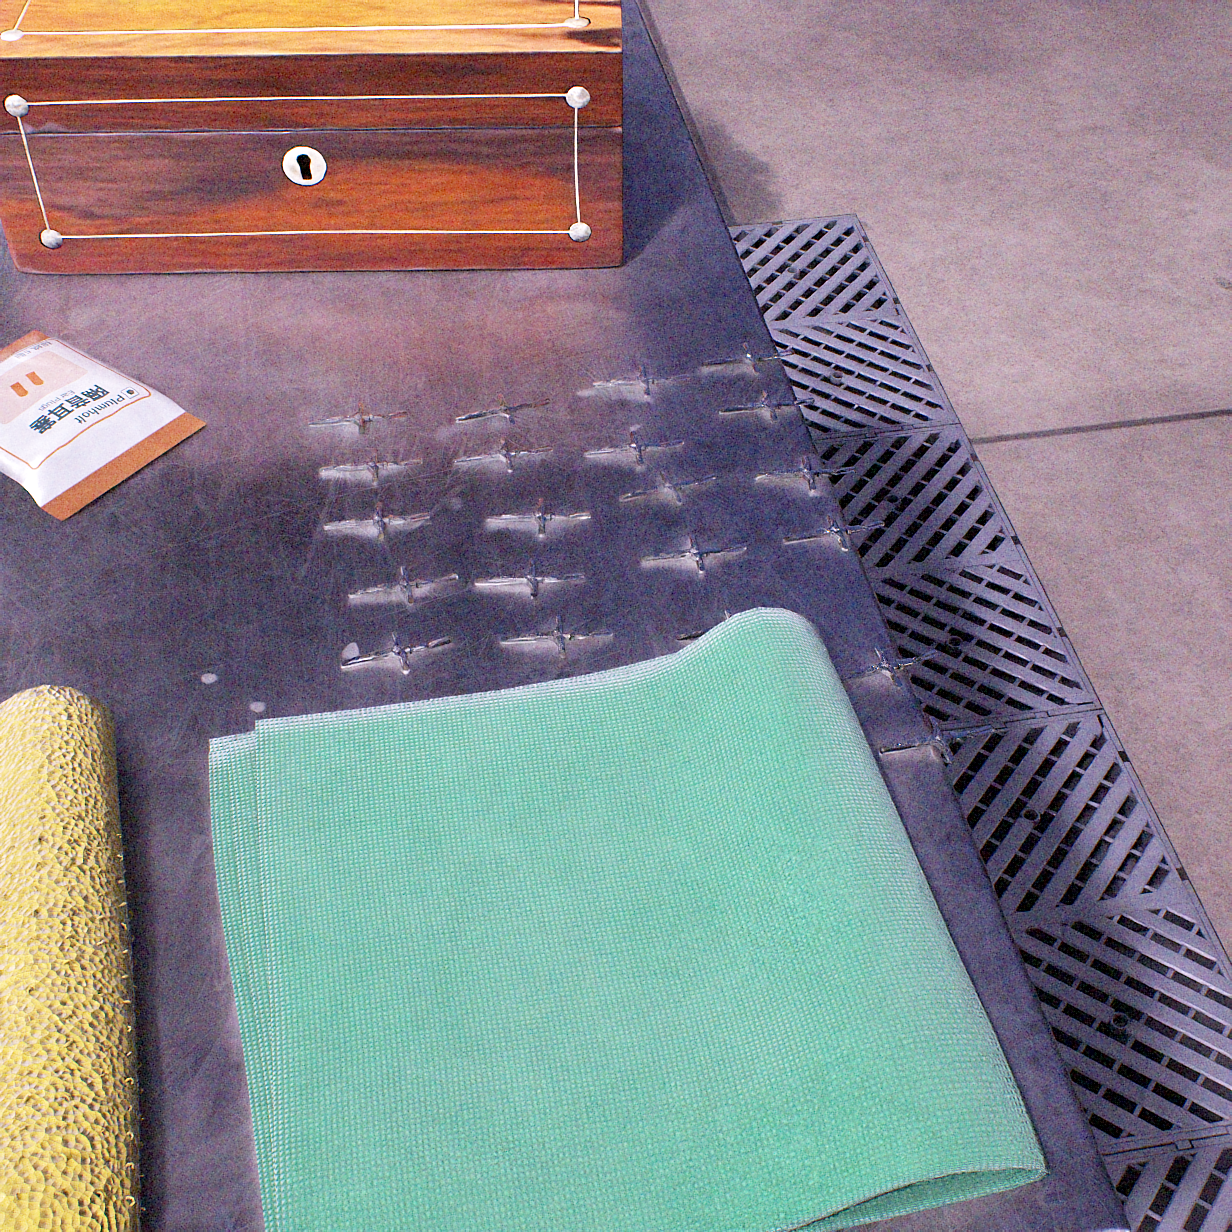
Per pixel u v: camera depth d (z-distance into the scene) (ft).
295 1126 1.531
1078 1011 4.512
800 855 1.688
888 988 1.578
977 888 1.736
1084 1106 4.215
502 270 2.492
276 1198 1.486
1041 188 7.075
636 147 2.725
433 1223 1.470
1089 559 5.549
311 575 2.056
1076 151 7.272
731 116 7.489
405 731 1.851
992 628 5.479
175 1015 1.640
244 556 2.079
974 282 6.617
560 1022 1.611
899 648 5.420
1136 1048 4.435
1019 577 5.558
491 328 2.395
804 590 2.033
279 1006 1.616
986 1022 1.592
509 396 2.290
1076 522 5.671
